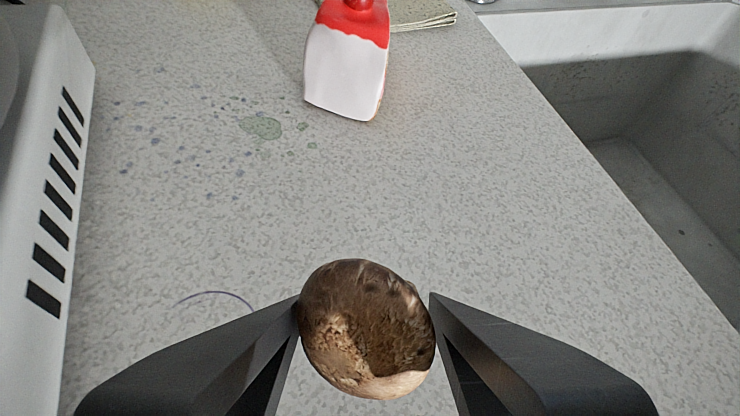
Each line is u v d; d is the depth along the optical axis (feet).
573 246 0.873
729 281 2.325
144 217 0.788
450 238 0.846
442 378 0.675
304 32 1.235
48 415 0.509
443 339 0.409
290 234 0.805
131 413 0.212
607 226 0.919
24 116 0.616
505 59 1.282
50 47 0.728
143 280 0.713
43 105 0.654
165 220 0.790
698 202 2.572
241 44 1.160
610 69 2.337
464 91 1.156
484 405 0.344
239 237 0.787
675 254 2.395
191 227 0.788
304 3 1.337
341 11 0.930
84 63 0.868
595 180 1.003
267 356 0.339
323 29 0.940
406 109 1.077
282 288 0.736
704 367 0.743
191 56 1.101
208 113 0.979
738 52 2.253
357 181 0.908
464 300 0.766
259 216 0.822
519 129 1.085
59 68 0.739
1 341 0.451
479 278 0.798
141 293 0.699
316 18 0.952
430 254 0.817
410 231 0.845
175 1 1.252
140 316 0.676
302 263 0.771
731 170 2.373
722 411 0.698
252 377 0.305
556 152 1.048
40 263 0.556
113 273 0.714
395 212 0.869
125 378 0.238
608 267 0.851
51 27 0.756
